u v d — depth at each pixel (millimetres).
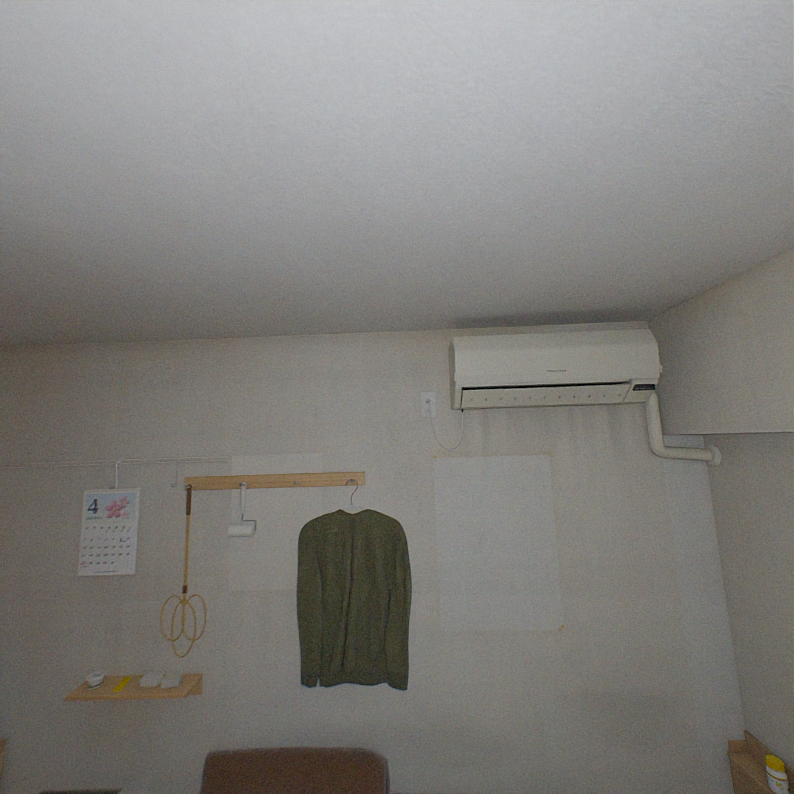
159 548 1797
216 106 617
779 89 625
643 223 993
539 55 552
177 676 1655
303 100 610
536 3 488
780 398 1206
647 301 1571
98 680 1658
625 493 1746
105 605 1776
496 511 1758
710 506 1725
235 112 629
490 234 1019
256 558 1774
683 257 1192
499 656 1685
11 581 1805
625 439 1774
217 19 495
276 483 1797
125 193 819
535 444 1787
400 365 1856
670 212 949
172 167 747
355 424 1831
